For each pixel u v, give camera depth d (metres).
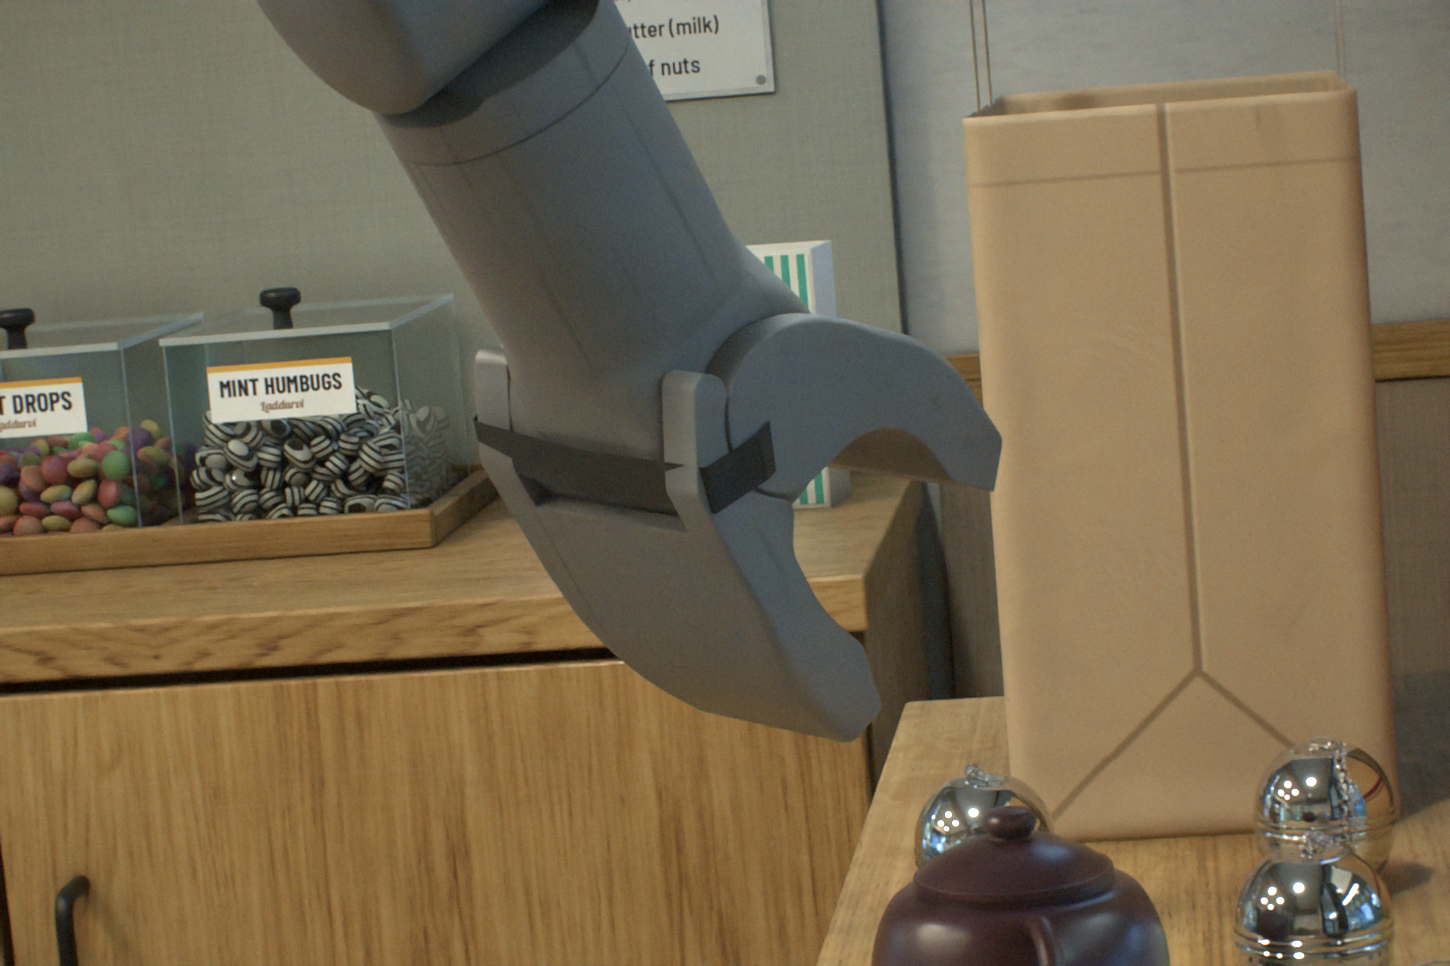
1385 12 2.186
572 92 0.857
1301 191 1.341
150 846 1.896
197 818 1.891
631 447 0.903
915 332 2.249
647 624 0.952
